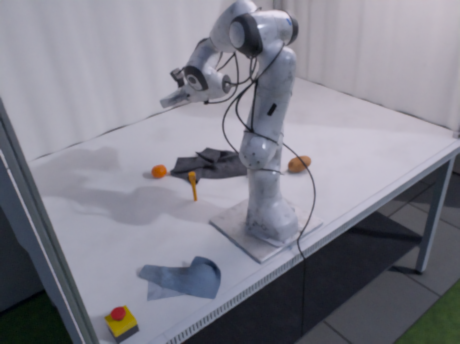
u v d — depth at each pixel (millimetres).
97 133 2207
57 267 889
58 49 1919
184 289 1307
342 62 2370
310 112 2268
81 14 1929
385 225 2471
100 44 2039
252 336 1923
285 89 1193
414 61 2035
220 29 1276
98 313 1262
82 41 1980
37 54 1879
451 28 1828
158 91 2334
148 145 2095
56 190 1823
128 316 1178
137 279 1364
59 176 1915
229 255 1424
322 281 2158
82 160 2019
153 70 2264
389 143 1947
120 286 1344
